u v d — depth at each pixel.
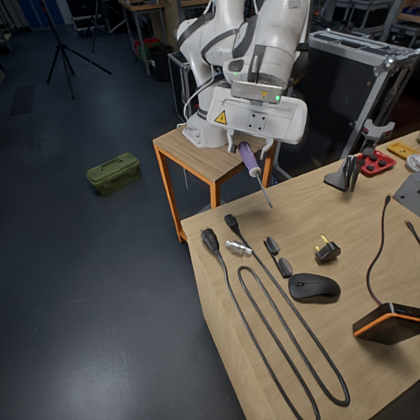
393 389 0.393
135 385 1.050
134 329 1.207
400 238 0.590
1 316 1.279
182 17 2.813
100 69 4.008
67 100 3.189
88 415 0.988
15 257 1.530
